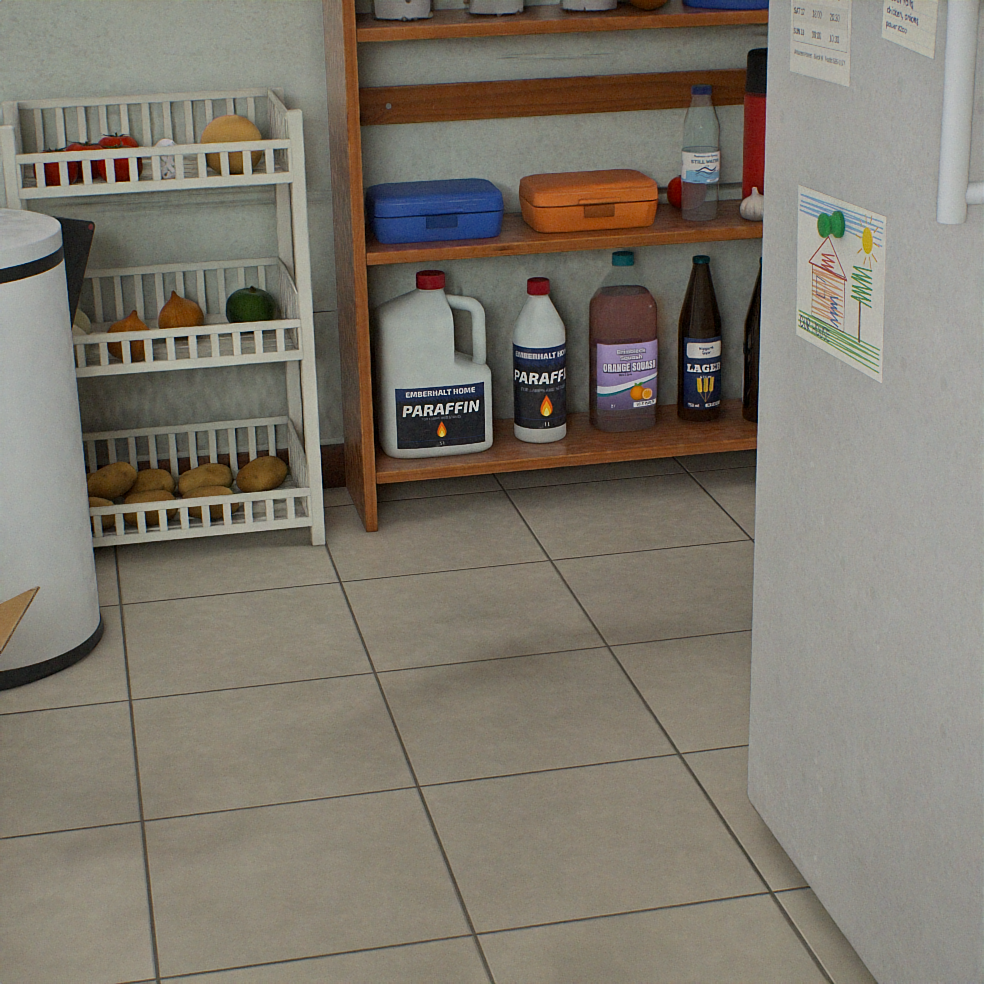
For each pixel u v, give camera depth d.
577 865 2.155
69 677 2.639
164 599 2.888
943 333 1.574
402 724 2.488
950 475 1.587
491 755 2.403
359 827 2.243
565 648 2.696
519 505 3.235
